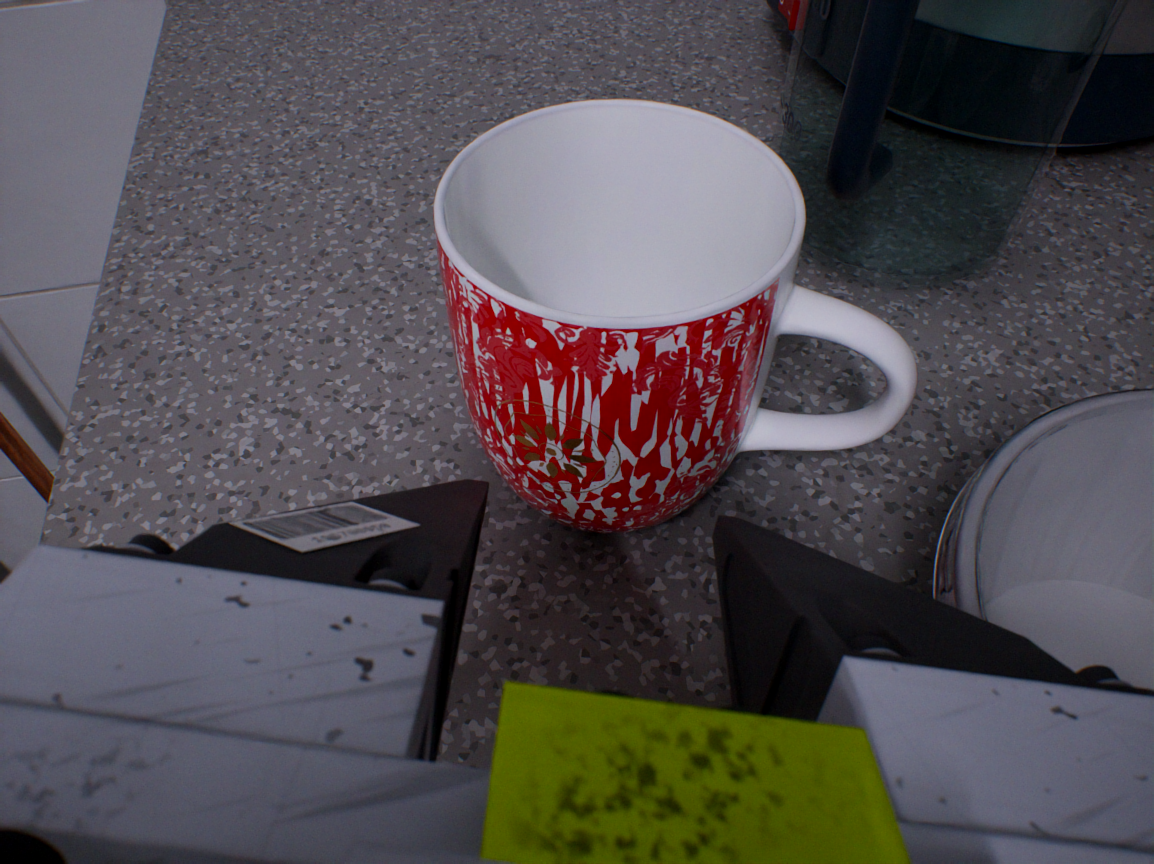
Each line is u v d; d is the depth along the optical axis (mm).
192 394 276
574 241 247
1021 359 281
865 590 118
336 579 92
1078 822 73
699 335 168
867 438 207
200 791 62
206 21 450
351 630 81
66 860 60
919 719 81
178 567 85
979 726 81
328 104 392
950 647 99
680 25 437
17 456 672
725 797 57
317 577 91
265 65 417
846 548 235
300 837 60
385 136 374
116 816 60
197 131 379
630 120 218
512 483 226
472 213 213
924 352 283
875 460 255
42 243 585
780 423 223
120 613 78
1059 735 82
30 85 503
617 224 244
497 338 178
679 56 416
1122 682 95
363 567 98
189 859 59
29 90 505
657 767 58
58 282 611
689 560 234
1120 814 74
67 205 567
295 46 430
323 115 386
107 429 267
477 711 207
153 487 252
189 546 95
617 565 233
